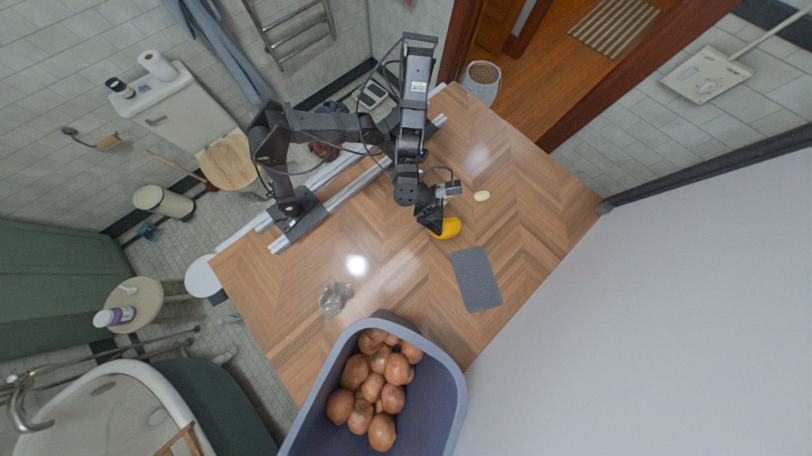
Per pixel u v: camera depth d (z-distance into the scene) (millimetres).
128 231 1716
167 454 834
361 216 843
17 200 1182
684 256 447
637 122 953
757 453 216
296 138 432
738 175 511
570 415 367
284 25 1434
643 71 834
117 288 1151
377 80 2181
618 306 467
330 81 1993
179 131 1305
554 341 519
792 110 664
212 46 1220
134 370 925
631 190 757
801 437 207
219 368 1255
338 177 893
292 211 709
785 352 254
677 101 826
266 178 1563
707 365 293
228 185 1348
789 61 618
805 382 228
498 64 2250
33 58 911
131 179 1479
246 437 1059
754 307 305
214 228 1724
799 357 244
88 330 1295
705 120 805
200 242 1690
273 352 705
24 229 1232
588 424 338
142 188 1499
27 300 1047
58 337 1187
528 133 1997
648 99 881
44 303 1087
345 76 2065
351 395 551
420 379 551
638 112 930
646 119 925
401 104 454
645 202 701
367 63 2131
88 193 1373
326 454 457
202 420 957
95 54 1010
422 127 454
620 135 1031
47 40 904
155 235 1686
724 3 629
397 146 460
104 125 1200
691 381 292
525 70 2226
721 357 289
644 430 288
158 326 1514
